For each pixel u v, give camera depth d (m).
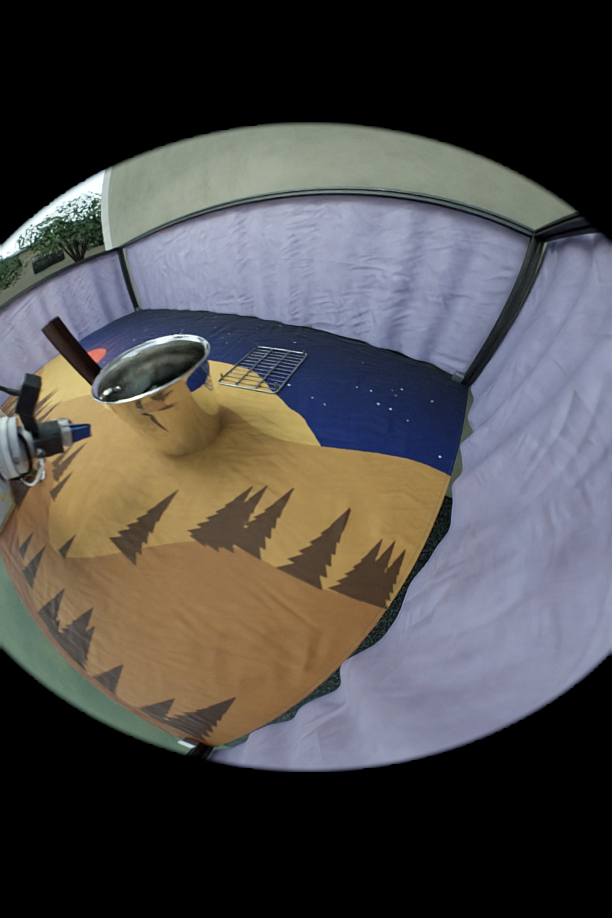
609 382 0.082
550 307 0.184
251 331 0.723
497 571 0.144
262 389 0.523
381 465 0.411
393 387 0.552
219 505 0.351
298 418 0.471
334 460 0.414
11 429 0.131
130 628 0.193
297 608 0.258
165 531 0.314
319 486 0.381
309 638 0.227
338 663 0.198
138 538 0.300
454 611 0.154
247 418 0.466
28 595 0.141
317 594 0.273
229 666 0.183
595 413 0.105
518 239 0.162
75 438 0.242
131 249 0.611
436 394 0.550
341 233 0.385
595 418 0.105
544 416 0.187
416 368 0.621
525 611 0.078
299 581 0.285
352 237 0.387
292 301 0.672
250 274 0.641
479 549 0.204
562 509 0.116
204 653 0.193
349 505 0.362
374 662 0.167
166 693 0.110
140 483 0.362
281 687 0.162
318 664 0.197
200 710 0.095
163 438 0.332
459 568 0.208
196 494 0.360
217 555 0.301
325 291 0.596
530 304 0.273
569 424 0.144
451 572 0.216
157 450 0.391
